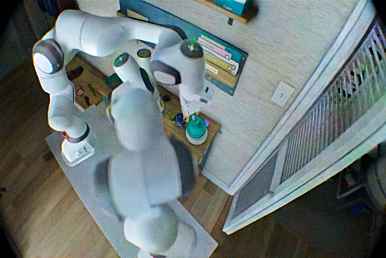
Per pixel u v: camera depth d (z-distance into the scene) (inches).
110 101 24.96
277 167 37.92
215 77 37.79
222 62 35.17
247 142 47.65
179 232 23.05
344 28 21.42
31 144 70.67
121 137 14.75
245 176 57.46
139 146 14.65
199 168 67.60
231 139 50.67
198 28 34.87
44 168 66.73
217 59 35.40
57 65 21.77
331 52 24.18
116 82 50.89
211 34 34.32
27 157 67.67
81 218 60.27
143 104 15.27
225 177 65.99
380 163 57.81
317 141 27.55
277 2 25.02
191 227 24.46
